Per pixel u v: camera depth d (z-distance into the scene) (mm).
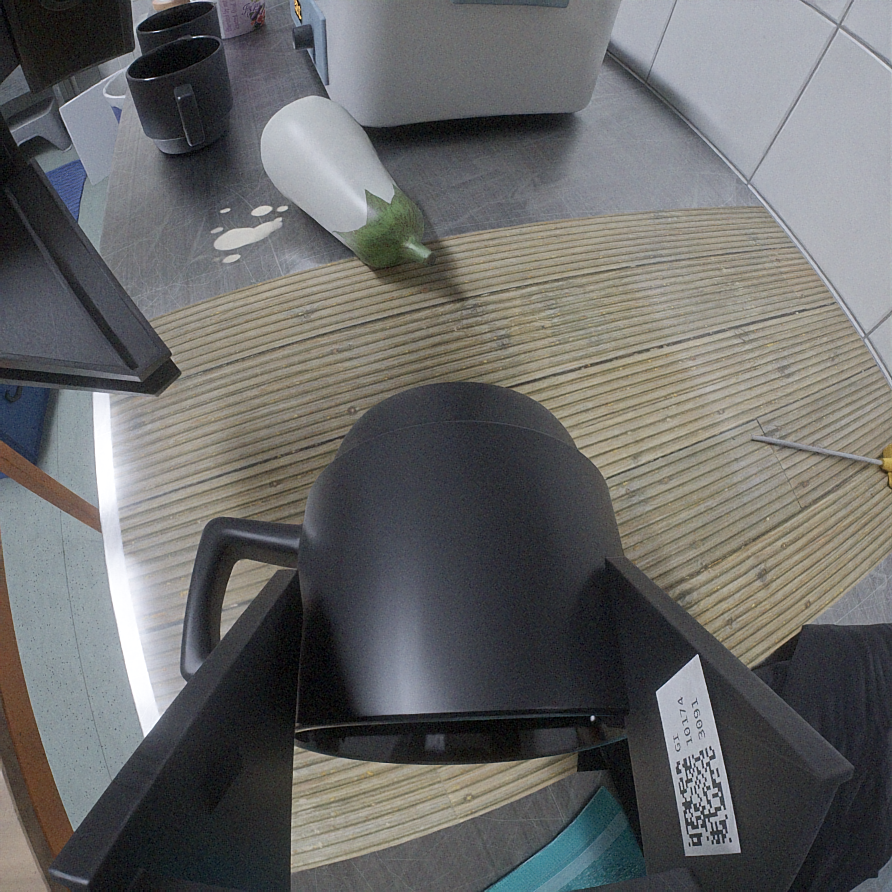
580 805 215
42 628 974
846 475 309
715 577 270
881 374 358
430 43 317
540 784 218
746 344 344
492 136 412
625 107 473
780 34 312
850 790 214
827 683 230
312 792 206
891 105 251
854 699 228
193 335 297
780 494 296
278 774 74
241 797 58
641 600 85
